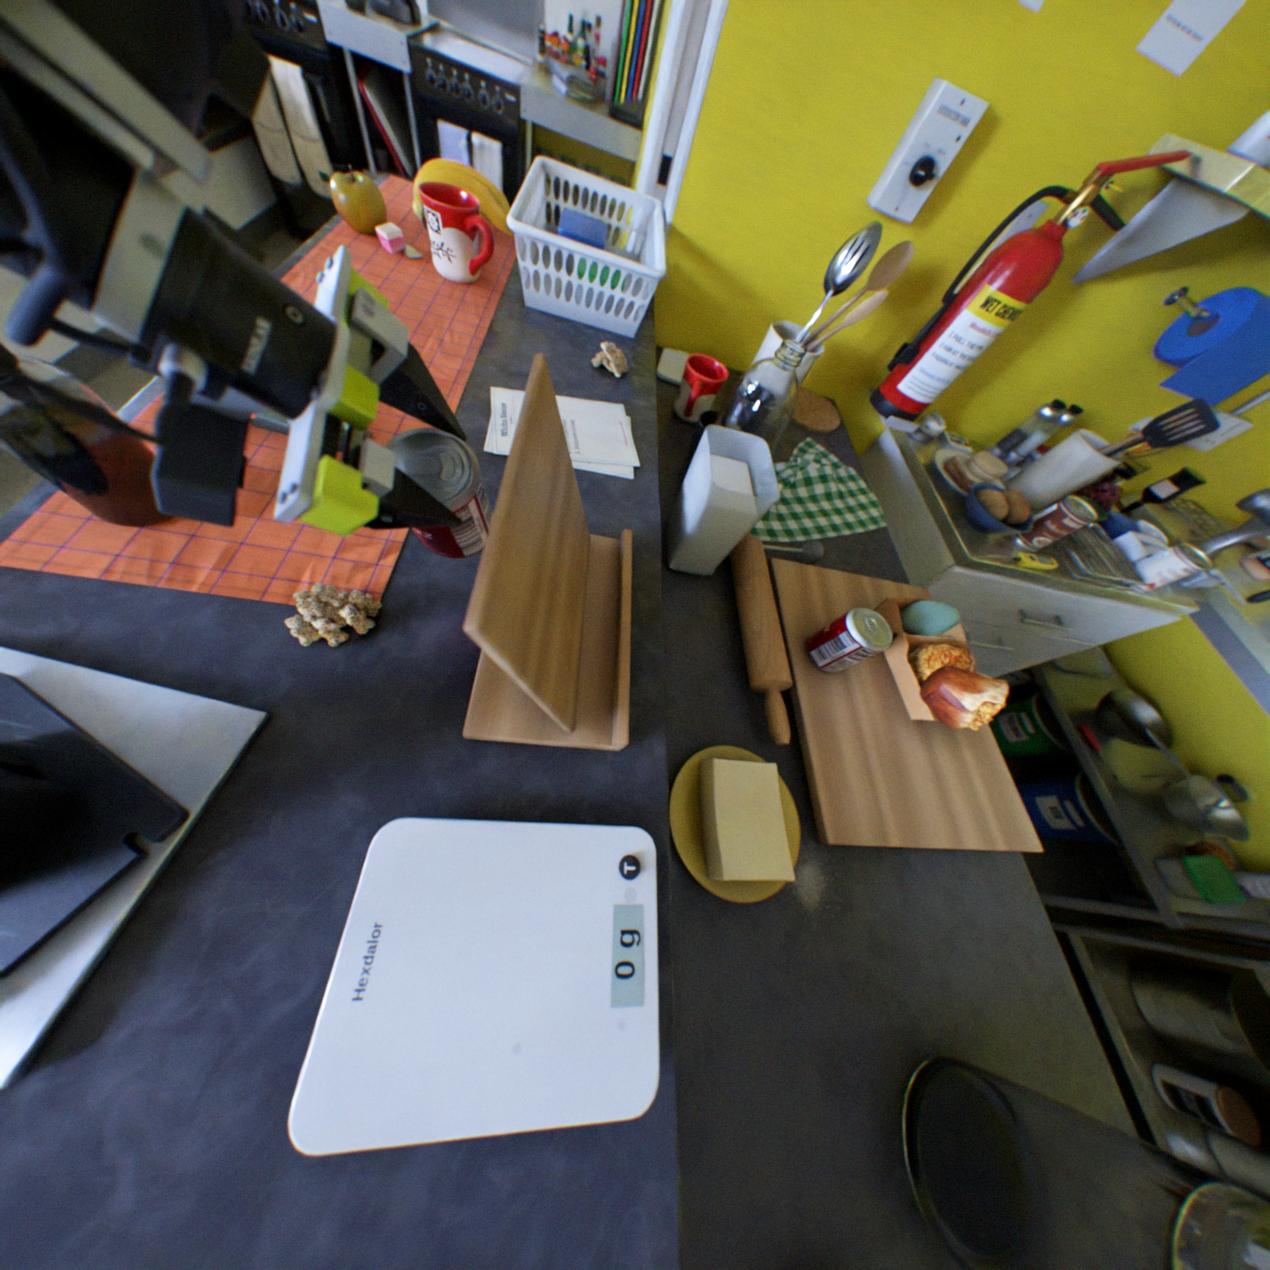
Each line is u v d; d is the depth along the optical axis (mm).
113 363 1601
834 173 694
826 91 618
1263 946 1222
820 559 715
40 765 248
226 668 314
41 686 273
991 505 839
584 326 708
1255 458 1165
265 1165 209
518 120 1888
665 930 303
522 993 252
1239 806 1313
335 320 180
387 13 1757
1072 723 1404
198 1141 207
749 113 639
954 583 908
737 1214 309
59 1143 197
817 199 723
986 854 513
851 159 679
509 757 334
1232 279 803
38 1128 198
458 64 1743
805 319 892
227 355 150
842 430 973
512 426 530
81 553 327
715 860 393
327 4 1627
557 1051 244
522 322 664
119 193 123
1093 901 1295
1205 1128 1121
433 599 386
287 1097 221
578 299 745
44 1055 208
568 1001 256
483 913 267
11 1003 208
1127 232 742
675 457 754
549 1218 223
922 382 873
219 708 293
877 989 408
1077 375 977
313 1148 204
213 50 123
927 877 479
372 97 1887
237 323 149
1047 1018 435
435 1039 233
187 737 280
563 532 317
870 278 735
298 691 319
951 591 938
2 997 208
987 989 434
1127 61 585
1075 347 923
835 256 698
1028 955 464
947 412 1073
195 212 140
